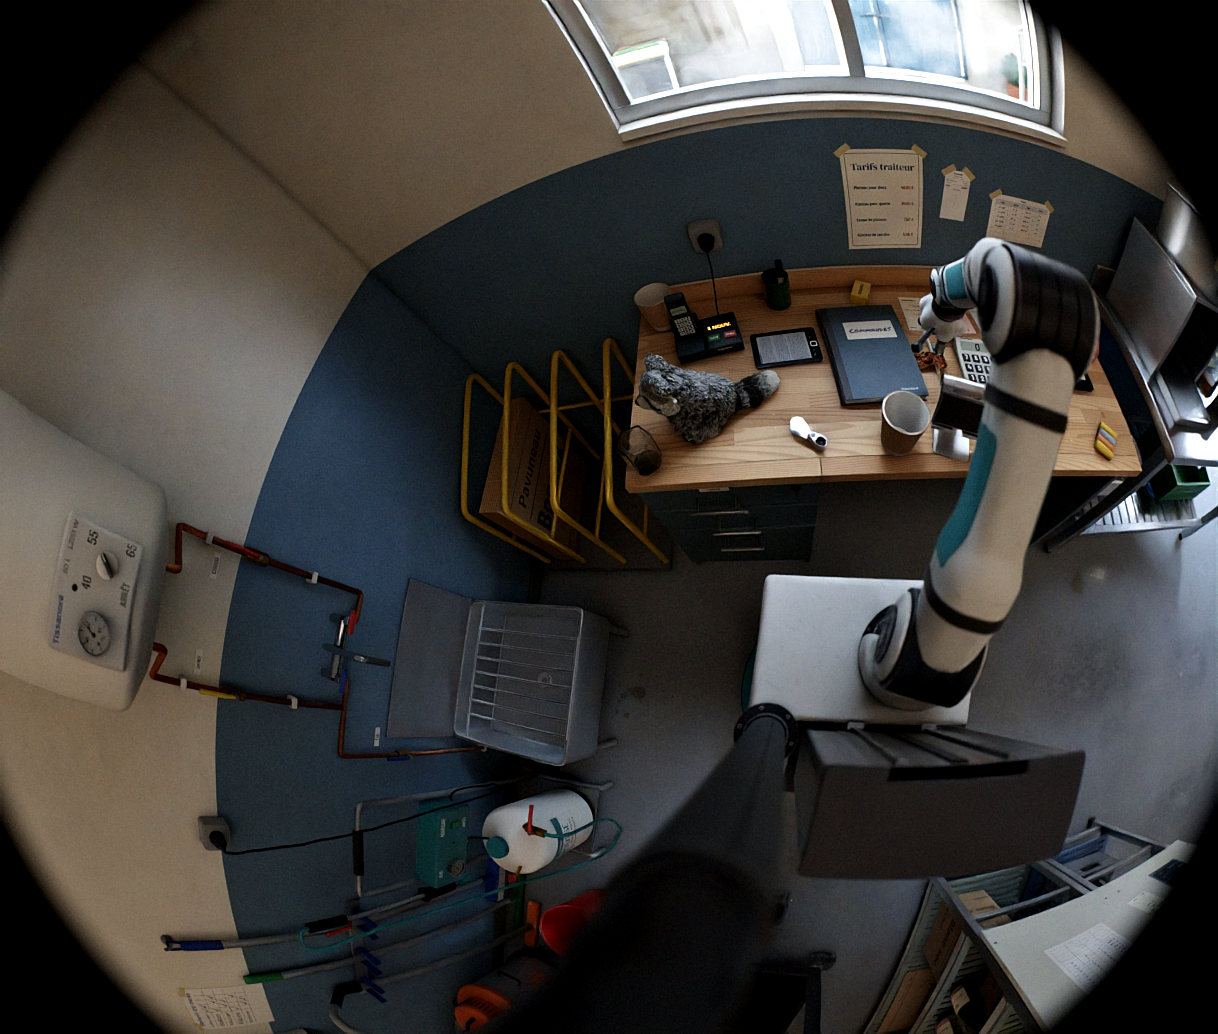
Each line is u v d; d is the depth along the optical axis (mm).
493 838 1016
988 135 333
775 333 940
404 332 1184
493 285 1111
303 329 846
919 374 738
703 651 1537
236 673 675
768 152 621
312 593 904
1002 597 244
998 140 328
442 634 1321
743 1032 676
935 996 332
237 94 312
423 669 1227
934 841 189
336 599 972
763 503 1004
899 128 445
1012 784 174
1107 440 465
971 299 308
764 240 860
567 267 1037
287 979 423
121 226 275
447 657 1332
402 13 289
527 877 1432
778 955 933
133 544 288
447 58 430
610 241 940
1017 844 147
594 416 1764
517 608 1441
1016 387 197
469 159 700
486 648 1520
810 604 534
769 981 775
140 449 478
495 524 1632
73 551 200
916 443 723
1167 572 617
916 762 238
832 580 533
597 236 928
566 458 1693
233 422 697
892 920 818
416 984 812
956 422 638
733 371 960
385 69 421
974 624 266
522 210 855
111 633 243
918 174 531
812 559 1484
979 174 442
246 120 403
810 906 991
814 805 250
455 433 1430
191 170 381
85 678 207
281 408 818
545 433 1656
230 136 424
